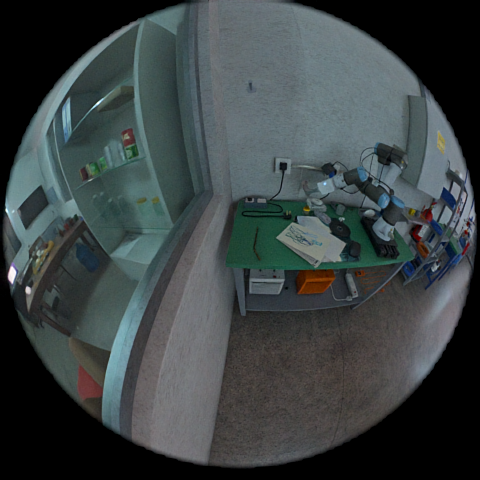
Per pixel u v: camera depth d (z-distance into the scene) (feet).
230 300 3.088
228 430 0.861
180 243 1.249
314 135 1.883
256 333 2.999
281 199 2.834
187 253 1.292
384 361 1.297
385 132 1.323
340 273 3.362
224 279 2.425
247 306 2.997
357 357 1.855
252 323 3.216
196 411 0.671
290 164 2.228
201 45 0.628
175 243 1.190
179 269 1.151
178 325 0.842
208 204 1.977
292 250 1.756
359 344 2.125
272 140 2.085
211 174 1.986
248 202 2.522
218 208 1.924
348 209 2.456
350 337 2.387
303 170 2.357
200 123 1.389
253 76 1.333
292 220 2.236
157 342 0.667
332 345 2.385
